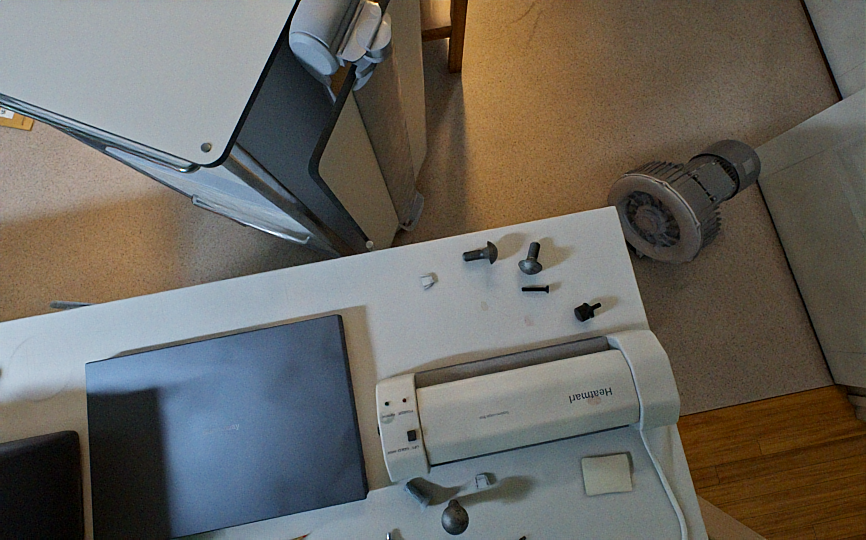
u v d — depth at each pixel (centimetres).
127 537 41.7
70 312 47.6
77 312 47.6
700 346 121.1
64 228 128.0
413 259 48.5
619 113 133.7
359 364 46.5
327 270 48.3
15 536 36.4
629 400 39.4
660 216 105.5
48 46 40.5
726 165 105.0
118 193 129.9
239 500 42.2
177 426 43.5
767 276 124.5
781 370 119.8
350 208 57.6
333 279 48.2
